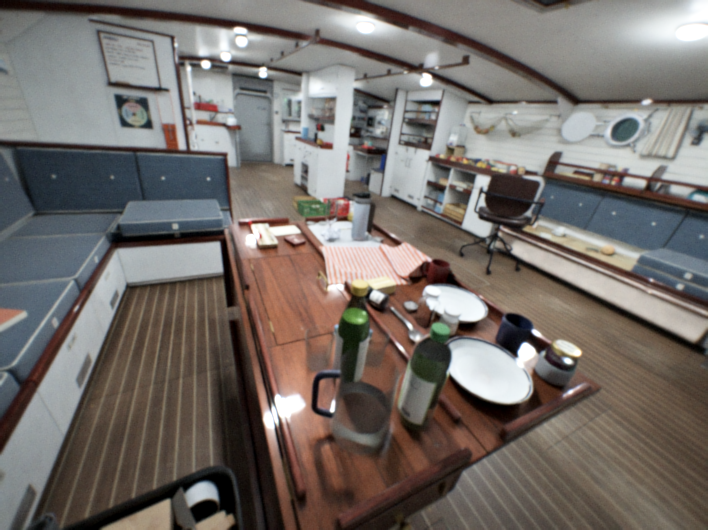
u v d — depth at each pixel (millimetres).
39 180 1980
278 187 5480
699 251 2453
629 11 1548
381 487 492
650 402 1668
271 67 5101
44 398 1032
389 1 1846
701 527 1125
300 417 590
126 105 2542
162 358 1581
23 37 2140
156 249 2070
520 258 3278
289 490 490
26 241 1682
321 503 462
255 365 724
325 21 2364
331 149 4488
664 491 1231
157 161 2234
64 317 1275
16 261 1484
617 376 1833
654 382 1820
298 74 5330
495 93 3777
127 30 2351
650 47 1883
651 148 2661
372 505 443
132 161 2169
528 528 1062
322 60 3983
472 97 4051
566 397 674
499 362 784
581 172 3163
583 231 3248
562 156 3407
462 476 1199
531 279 2995
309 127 5506
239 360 1428
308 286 1047
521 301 2562
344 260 1260
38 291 1288
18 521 842
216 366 1571
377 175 5803
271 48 3595
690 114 2412
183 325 1832
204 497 656
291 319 868
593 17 1671
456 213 4288
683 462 1359
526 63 2611
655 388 1774
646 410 1613
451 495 1132
